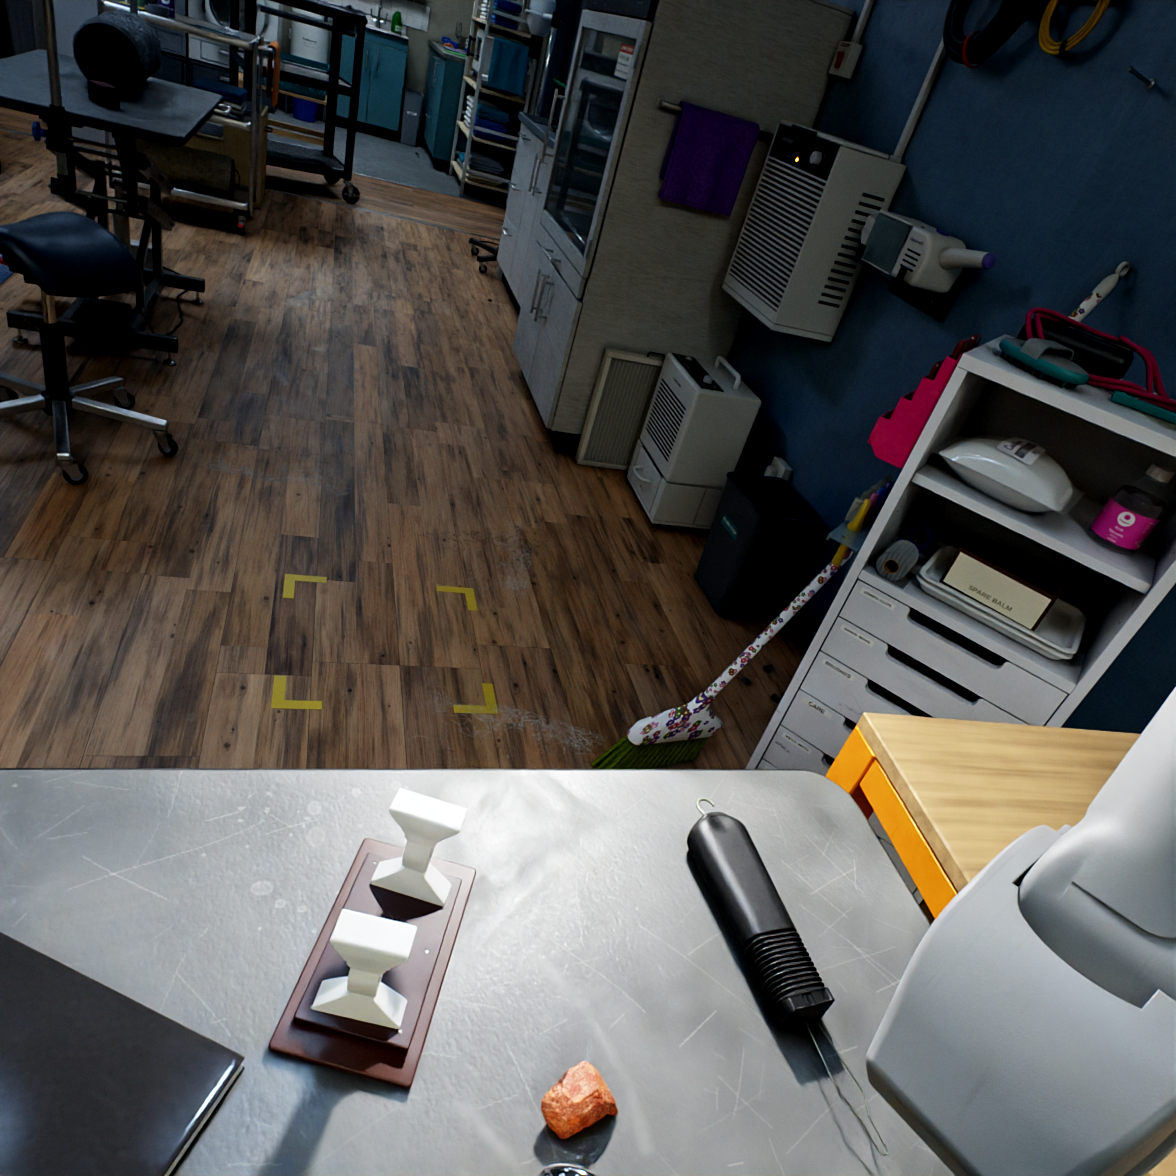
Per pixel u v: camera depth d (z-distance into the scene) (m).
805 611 2.410
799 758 1.586
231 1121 0.321
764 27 2.372
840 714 1.504
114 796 0.424
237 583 1.967
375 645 1.913
